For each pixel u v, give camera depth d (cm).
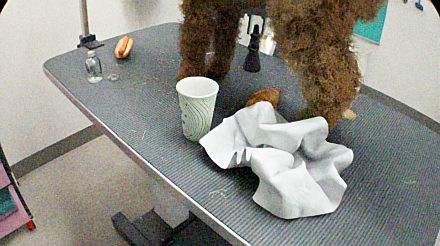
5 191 123.5
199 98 53.5
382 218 46.3
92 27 154.7
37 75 141.7
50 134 163.8
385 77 238.5
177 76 83.5
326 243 42.5
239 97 75.8
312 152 53.7
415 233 43.0
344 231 44.3
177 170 53.9
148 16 179.7
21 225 121.6
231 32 73.7
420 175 55.1
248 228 44.6
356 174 55.1
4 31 112.9
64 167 167.6
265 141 52.3
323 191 49.4
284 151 51.2
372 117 72.3
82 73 83.4
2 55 118.7
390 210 47.7
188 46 70.4
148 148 58.2
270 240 42.9
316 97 52.4
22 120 145.0
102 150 182.4
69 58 92.4
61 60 91.2
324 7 42.7
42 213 138.6
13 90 133.3
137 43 103.5
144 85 78.5
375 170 56.2
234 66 90.7
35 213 137.7
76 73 83.4
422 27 192.9
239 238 43.4
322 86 48.5
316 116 52.8
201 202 48.3
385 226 44.8
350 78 55.0
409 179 54.1
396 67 227.1
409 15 197.5
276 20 50.4
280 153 48.2
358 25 234.6
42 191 150.6
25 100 141.8
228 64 81.8
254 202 48.8
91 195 152.6
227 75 85.5
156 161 55.4
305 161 56.9
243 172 54.3
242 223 45.3
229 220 45.7
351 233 44.0
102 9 153.8
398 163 58.1
